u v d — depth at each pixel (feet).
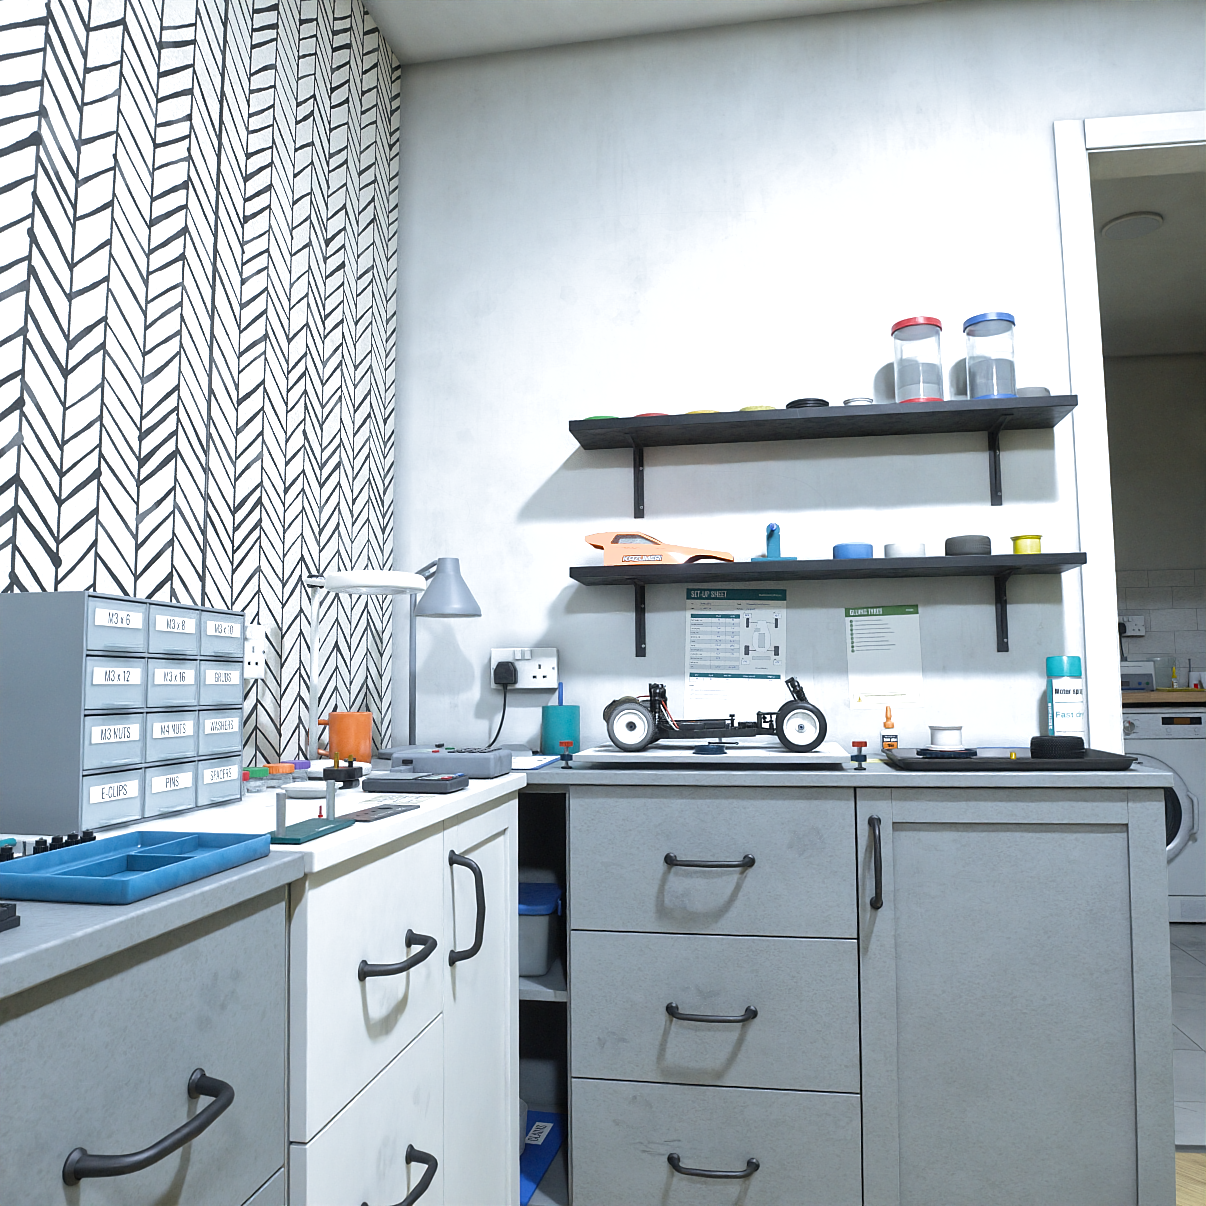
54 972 1.773
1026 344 6.515
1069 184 6.507
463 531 7.109
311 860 2.806
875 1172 4.906
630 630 6.833
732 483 6.791
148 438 4.354
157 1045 2.127
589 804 5.322
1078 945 4.851
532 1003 6.629
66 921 1.930
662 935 5.195
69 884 2.094
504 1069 4.901
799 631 6.628
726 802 5.193
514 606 6.995
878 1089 4.938
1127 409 14.402
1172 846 12.040
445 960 3.999
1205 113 6.384
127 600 3.320
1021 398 5.960
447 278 7.296
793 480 6.718
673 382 6.924
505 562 7.034
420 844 3.755
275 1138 2.615
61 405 3.804
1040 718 6.308
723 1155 5.045
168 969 2.178
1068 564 5.850
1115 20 6.579
